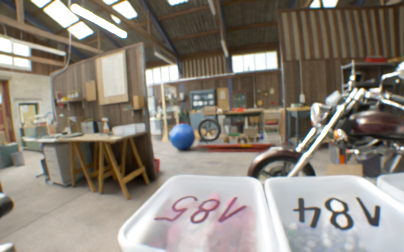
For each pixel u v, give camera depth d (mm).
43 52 6211
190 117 8100
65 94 2418
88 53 7415
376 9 2524
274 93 6953
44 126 3916
